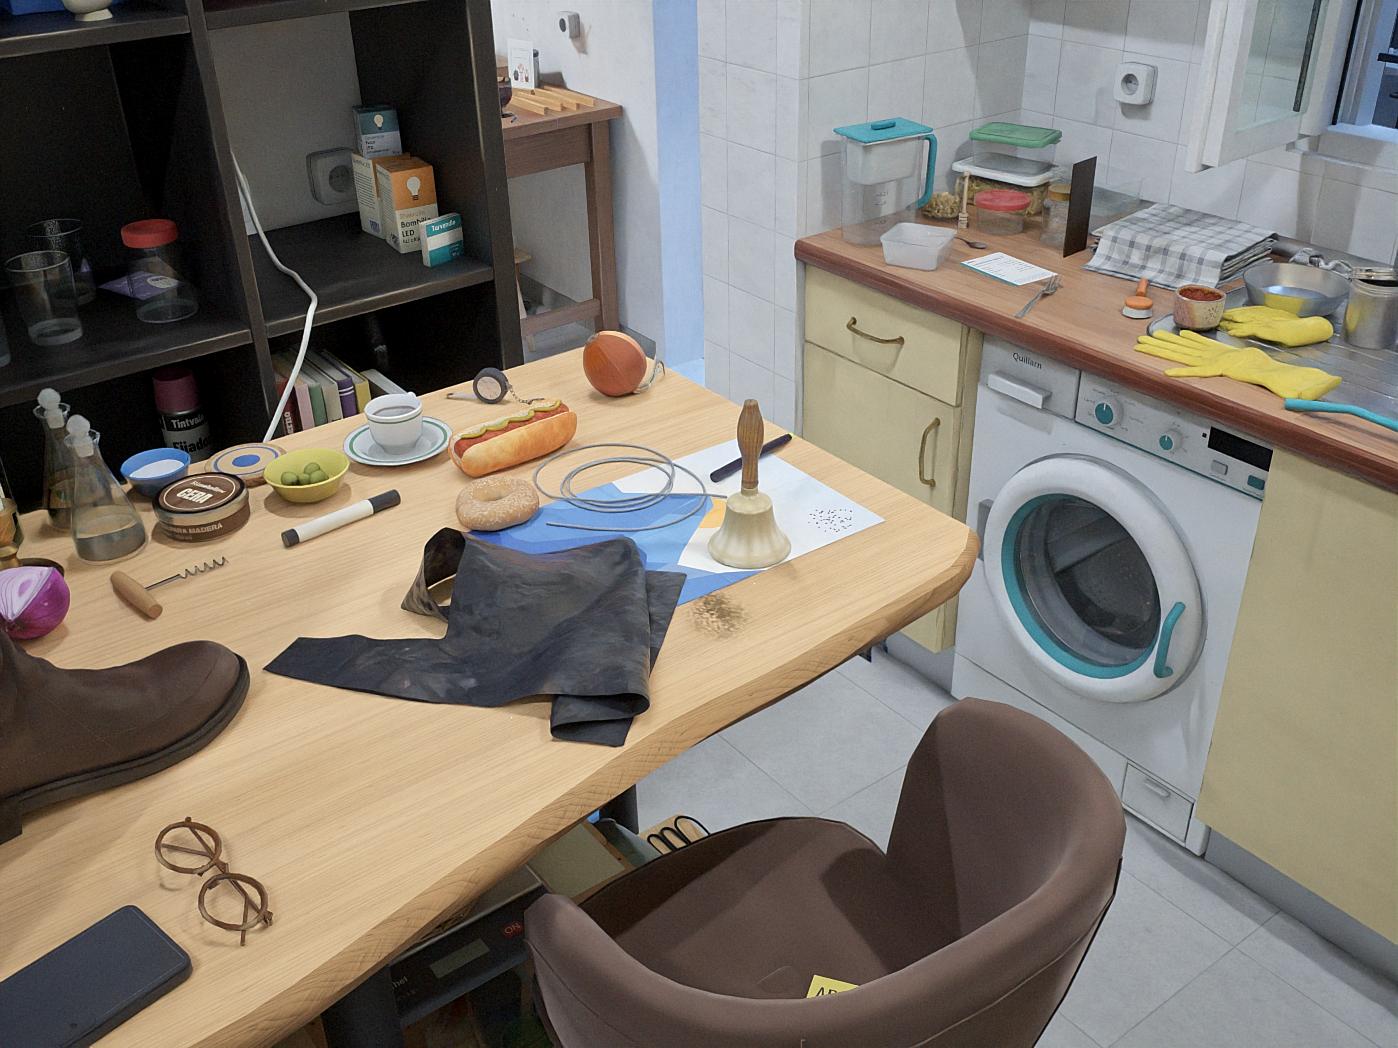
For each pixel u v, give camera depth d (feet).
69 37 4.574
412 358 6.991
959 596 8.767
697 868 4.538
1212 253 7.578
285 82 6.268
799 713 9.141
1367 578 6.177
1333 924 7.255
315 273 5.909
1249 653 6.846
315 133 6.447
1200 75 6.947
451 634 3.959
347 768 3.493
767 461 4.900
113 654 3.962
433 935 4.784
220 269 5.435
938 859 4.240
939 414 8.129
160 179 5.721
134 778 3.450
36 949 2.990
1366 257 7.714
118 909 3.025
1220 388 6.498
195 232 5.553
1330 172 7.725
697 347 14.320
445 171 5.994
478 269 5.899
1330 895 6.922
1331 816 6.760
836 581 4.202
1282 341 6.863
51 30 4.577
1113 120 8.779
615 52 13.071
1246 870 7.628
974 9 8.707
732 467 4.800
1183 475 7.025
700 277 13.968
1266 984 7.082
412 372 7.051
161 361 5.200
